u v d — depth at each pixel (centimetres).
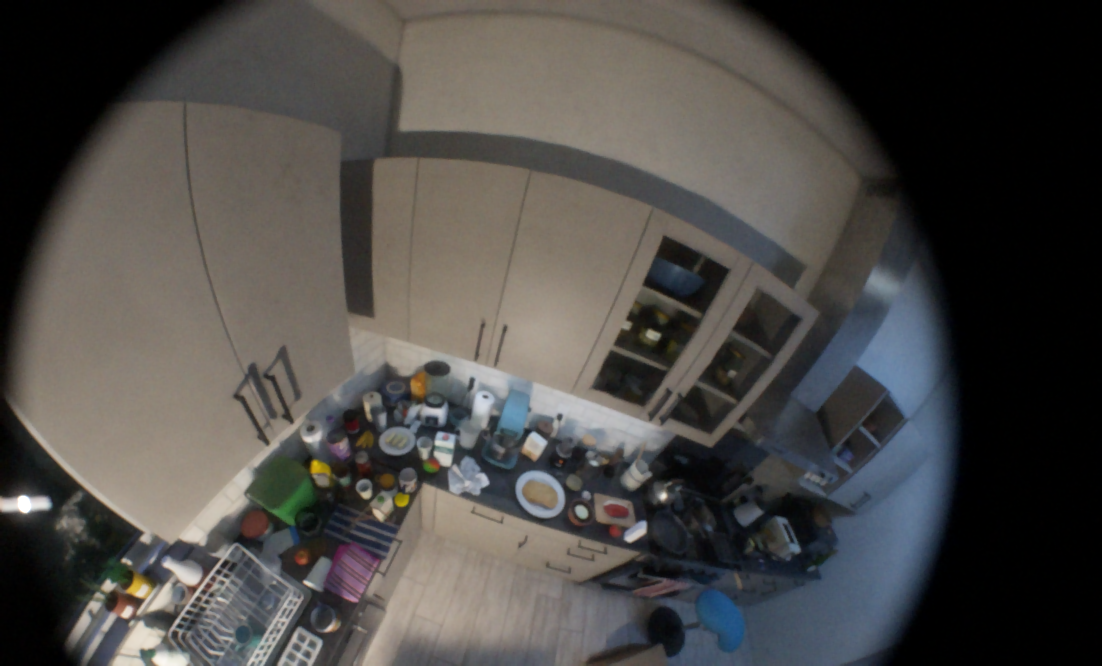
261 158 24.0
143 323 18.2
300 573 69.9
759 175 43.5
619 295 66.7
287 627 54.8
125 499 18.0
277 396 49.9
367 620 85.6
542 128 62.9
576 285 69.3
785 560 88.3
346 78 42.3
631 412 89.5
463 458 128.1
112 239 9.8
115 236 10.0
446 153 76.6
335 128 52.9
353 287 91.8
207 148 15.4
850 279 35.5
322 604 63.1
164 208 14.7
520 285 74.6
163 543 43.4
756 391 65.3
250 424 43.9
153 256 16.3
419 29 40.9
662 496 119.3
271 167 26.6
